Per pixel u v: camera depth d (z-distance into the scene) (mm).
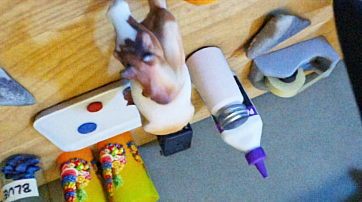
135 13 309
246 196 555
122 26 149
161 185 583
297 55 483
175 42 201
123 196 458
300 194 543
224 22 378
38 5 250
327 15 456
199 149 605
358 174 542
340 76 637
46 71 327
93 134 487
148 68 143
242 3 359
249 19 392
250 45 425
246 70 512
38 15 260
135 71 142
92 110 421
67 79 354
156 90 153
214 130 619
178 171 591
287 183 556
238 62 478
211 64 391
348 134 579
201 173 584
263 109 626
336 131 586
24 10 248
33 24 266
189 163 595
